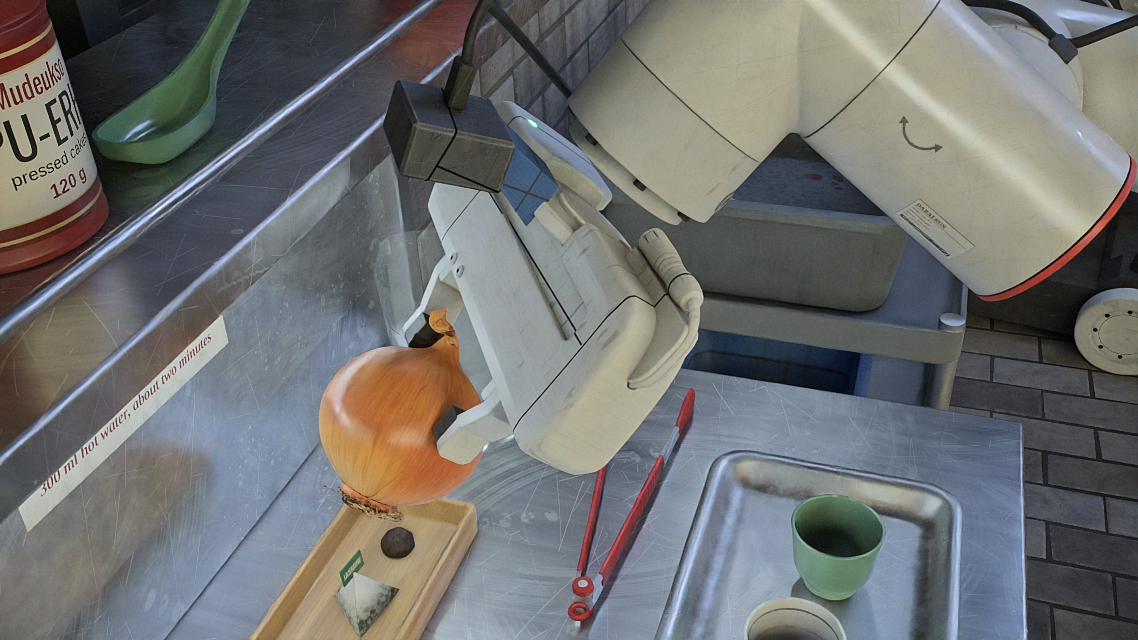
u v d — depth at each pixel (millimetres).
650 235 435
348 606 808
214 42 570
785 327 1174
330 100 575
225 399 831
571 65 1730
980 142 414
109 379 386
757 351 1644
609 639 801
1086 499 2146
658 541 881
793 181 1448
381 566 862
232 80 604
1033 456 2254
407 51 632
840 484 907
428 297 536
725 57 417
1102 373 2476
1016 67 421
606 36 1889
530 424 419
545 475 951
